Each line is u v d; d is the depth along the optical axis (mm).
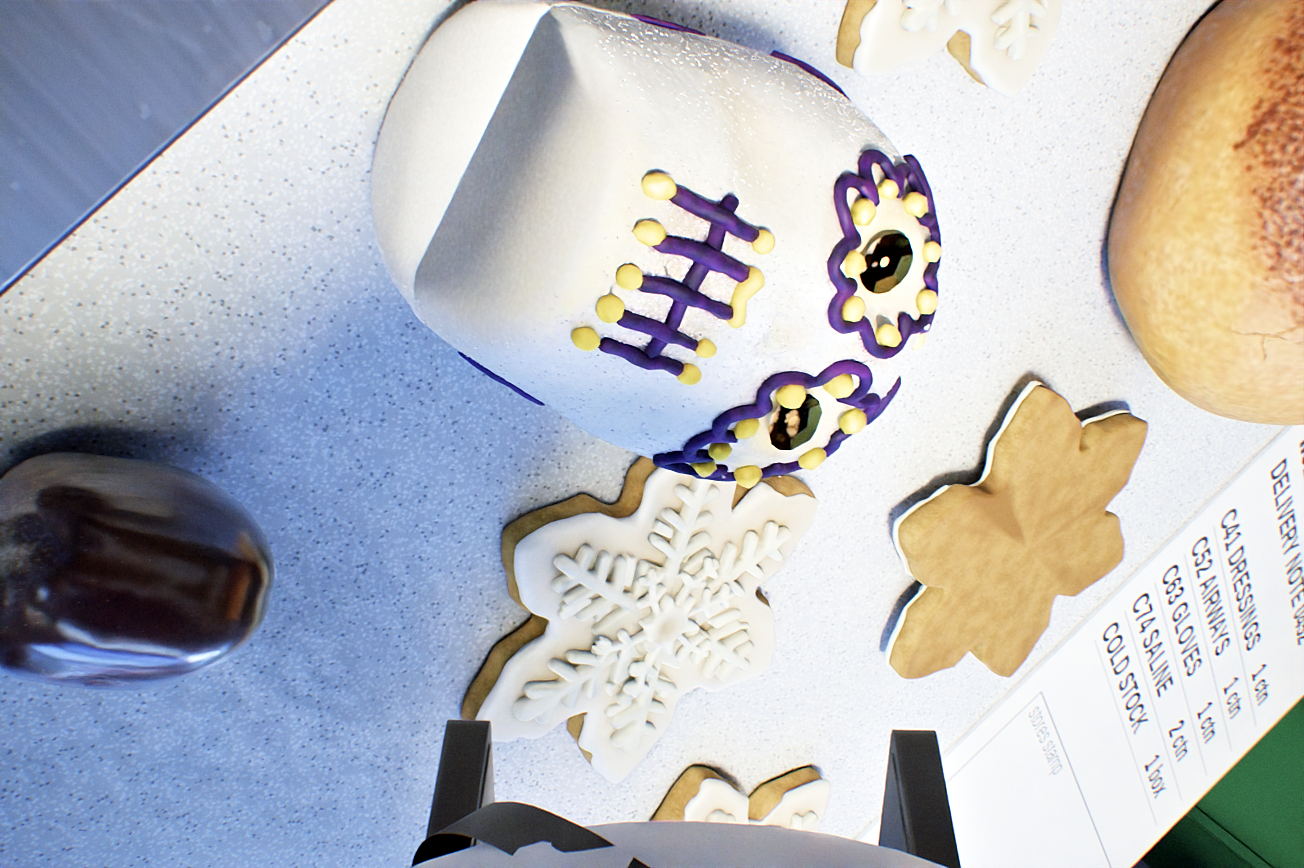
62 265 249
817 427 256
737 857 125
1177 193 365
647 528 340
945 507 394
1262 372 374
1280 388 378
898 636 417
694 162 223
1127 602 491
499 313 228
